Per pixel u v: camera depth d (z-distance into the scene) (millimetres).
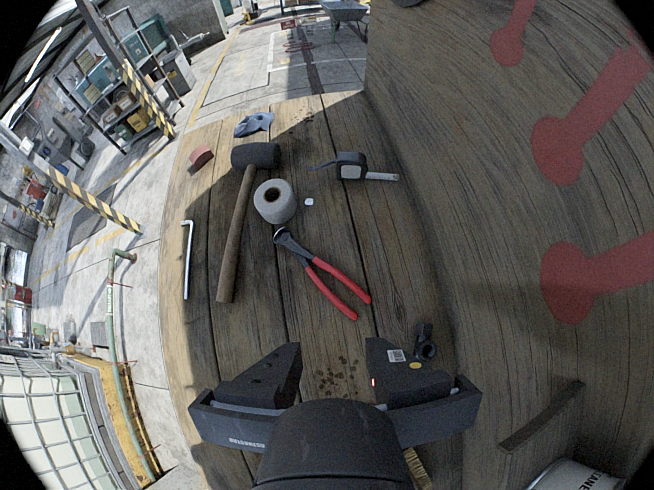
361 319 339
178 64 1514
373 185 410
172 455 803
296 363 142
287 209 357
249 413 76
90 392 515
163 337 326
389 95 367
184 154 461
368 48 371
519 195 147
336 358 321
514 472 52
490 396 203
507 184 160
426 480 217
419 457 255
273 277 361
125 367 920
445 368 308
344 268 364
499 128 145
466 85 163
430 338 325
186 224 396
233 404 82
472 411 72
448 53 161
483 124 165
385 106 407
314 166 426
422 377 90
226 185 420
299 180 416
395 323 335
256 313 343
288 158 435
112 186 1544
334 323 338
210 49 2526
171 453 809
